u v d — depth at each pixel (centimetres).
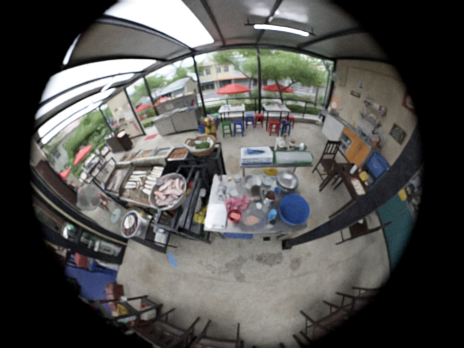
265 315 52.0
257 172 226.6
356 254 64.8
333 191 161.2
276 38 158.6
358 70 91.5
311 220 137.4
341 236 89.9
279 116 384.7
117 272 81.6
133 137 509.8
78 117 205.6
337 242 96.4
